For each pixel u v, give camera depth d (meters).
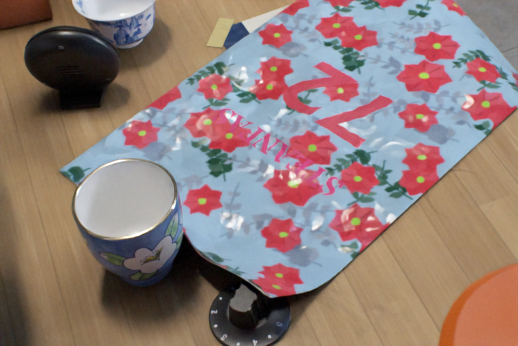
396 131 0.771
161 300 0.677
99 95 0.825
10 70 0.868
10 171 0.779
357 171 0.745
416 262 0.682
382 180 0.736
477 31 0.872
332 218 0.714
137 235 0.613
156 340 0.654
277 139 0.776
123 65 0.860
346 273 0.680
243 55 0.852
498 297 0.253
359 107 0.794
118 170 0.667
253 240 0.704
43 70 0.796
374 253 0.690
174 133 0.792
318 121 0.787
